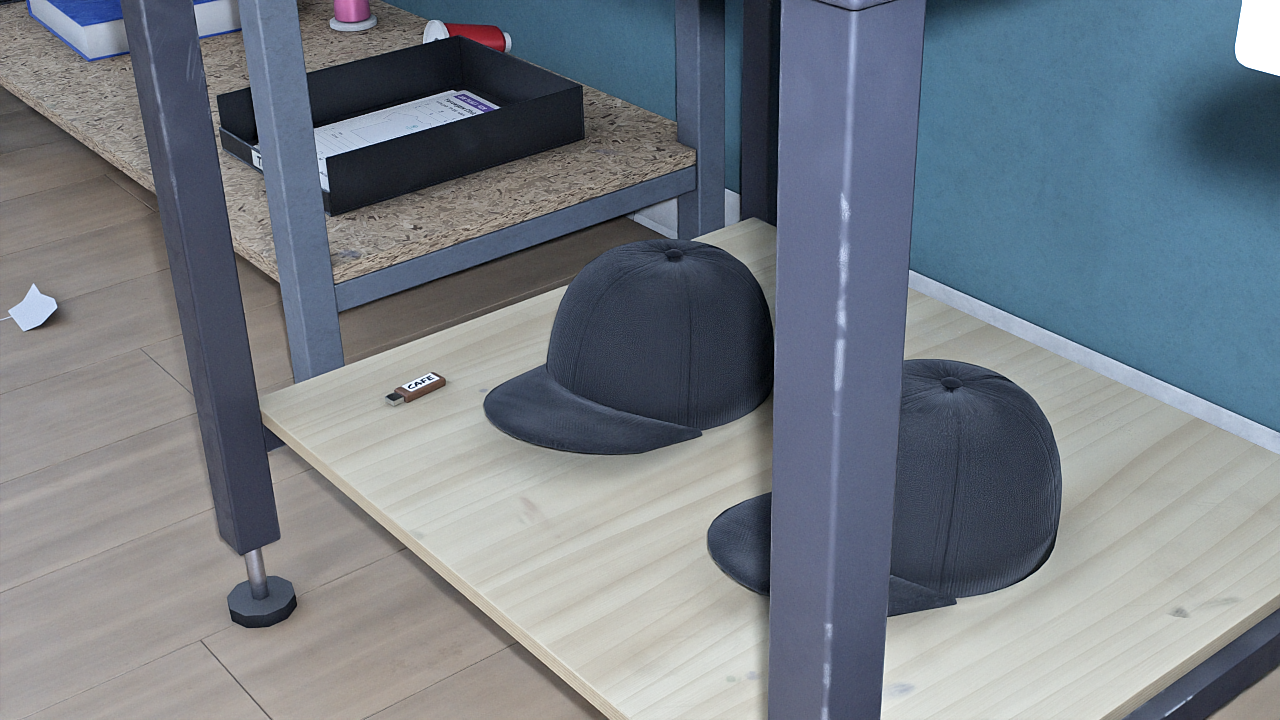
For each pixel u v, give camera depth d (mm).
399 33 2204
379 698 1306
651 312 1223
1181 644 1023
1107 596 1068
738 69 1862
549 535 1146
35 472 1619
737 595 1080
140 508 1557
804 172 623
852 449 671
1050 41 1495
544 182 1729
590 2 2050
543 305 1463
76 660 1358
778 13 1512
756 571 1046
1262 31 328
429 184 1724
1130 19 1418
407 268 1611
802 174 624
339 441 1265
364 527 1519
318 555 1481
